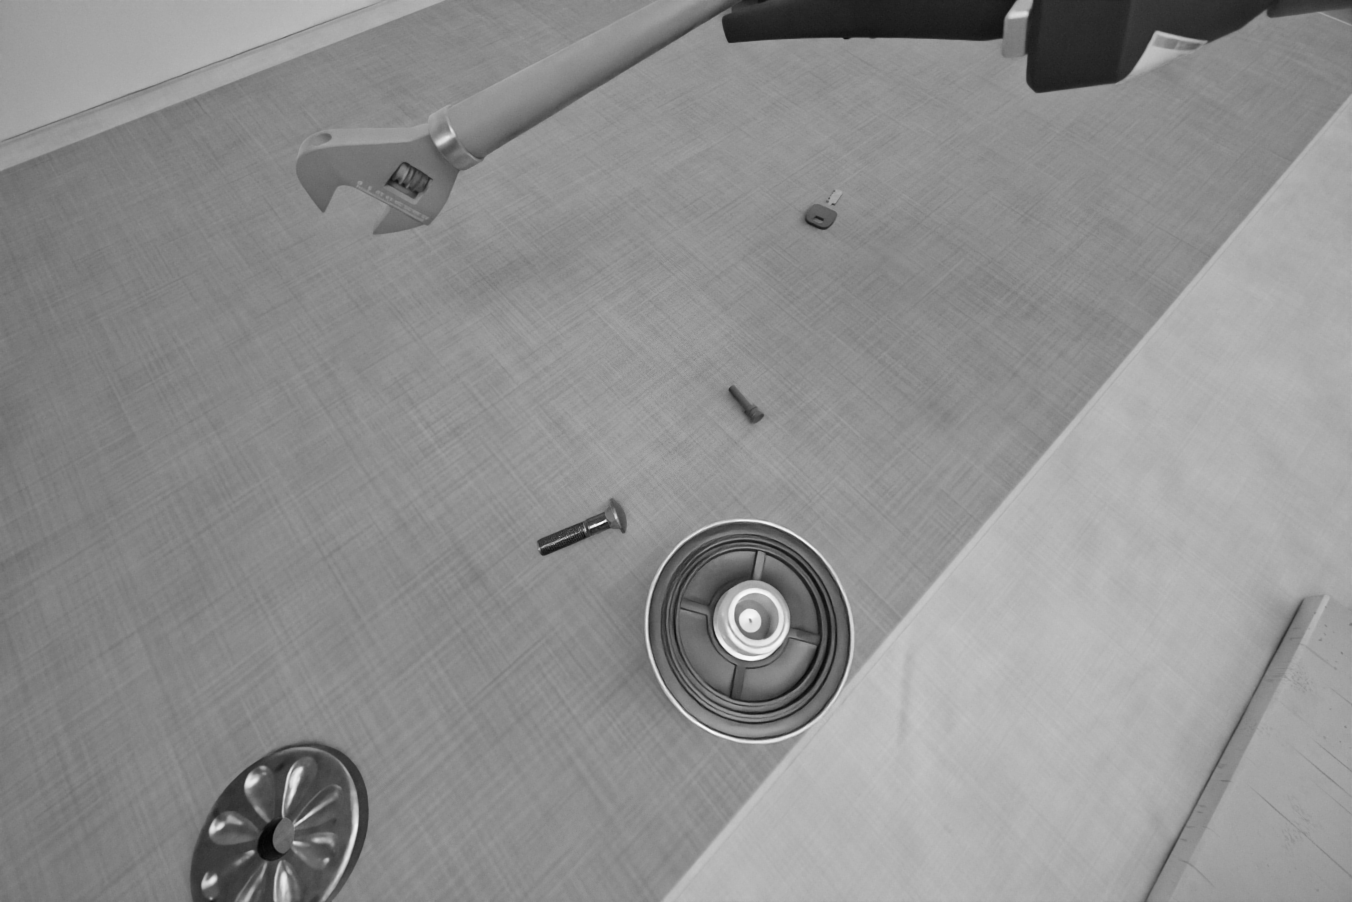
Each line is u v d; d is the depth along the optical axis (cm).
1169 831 27.4
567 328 40.8
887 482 35.6
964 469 36.2
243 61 55.6
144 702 28.9
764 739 18.3
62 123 50.6
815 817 27.3
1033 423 37.9
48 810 26.7
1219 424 38.3
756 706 18.6
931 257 44.9
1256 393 39.6
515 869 26.0
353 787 26.5
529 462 35.7
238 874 25.0
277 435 36.2
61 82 49.2
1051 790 28.0
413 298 41.8
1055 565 33.5
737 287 43.0
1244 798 26.9
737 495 35.0
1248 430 38.2
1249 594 32.9
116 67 50.9
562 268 43.5
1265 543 34.4
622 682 29.8
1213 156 51.8
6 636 30.2
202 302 41.2
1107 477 36.3
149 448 35.6
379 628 30.8
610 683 29.8
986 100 55.1
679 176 48.8
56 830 26.3
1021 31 12.7
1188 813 27.7
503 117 23.0
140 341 39.4
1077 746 29.0
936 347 40.7
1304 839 26.2
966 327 41.7
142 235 44.2
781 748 28.5
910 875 26.3
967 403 38.5
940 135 52.3
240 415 36.8
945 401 38.6
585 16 60.7
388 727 28.6
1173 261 45.3
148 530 33.1
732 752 28.4
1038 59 12.7
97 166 47.8
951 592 32.6
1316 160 52.0
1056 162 50.9
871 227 46.4
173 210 45.5
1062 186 49.3
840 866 26.4
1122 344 41.2
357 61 55.8
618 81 55.2
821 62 57.5
